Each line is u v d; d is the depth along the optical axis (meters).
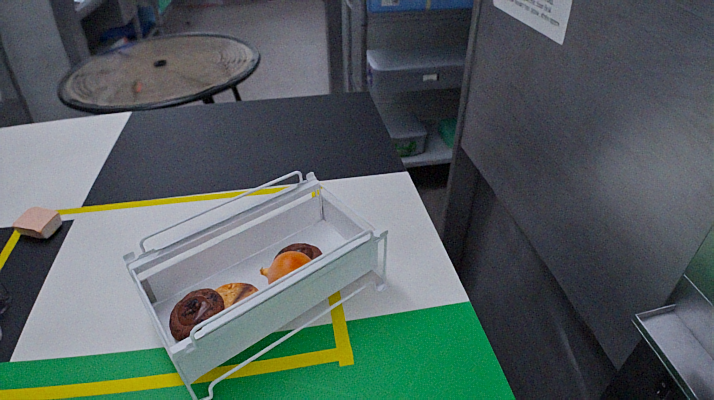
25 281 0.724
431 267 0.764
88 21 3.271
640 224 0.625
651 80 0.572
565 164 0.802
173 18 5.562
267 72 3.930
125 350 0.622
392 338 0.647
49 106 2.257
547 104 0.837
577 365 0.959
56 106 2.266
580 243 0.780
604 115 0.679
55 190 0.948
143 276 0.743
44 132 1.177
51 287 0.716
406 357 0.621
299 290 0.608
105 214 0.880
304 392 0.577
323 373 0.600
